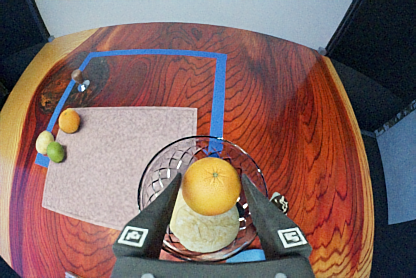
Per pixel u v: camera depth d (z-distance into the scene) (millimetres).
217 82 575
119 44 648
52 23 598
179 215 281
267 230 104
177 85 555
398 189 1180
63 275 253
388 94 1089
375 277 886
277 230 96
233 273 62
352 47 849
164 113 500
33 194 337
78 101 499
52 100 493
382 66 860
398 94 1024
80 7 571
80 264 286
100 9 621
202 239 267
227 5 651
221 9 675
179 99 531
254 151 478
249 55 665
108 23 717
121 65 585
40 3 424
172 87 550
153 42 659
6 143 381
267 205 129
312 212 411
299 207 416
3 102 1438
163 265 65
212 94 551
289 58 698
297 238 86
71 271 268
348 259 340
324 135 528
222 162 204
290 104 569
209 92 553
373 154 1618
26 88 513
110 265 306
